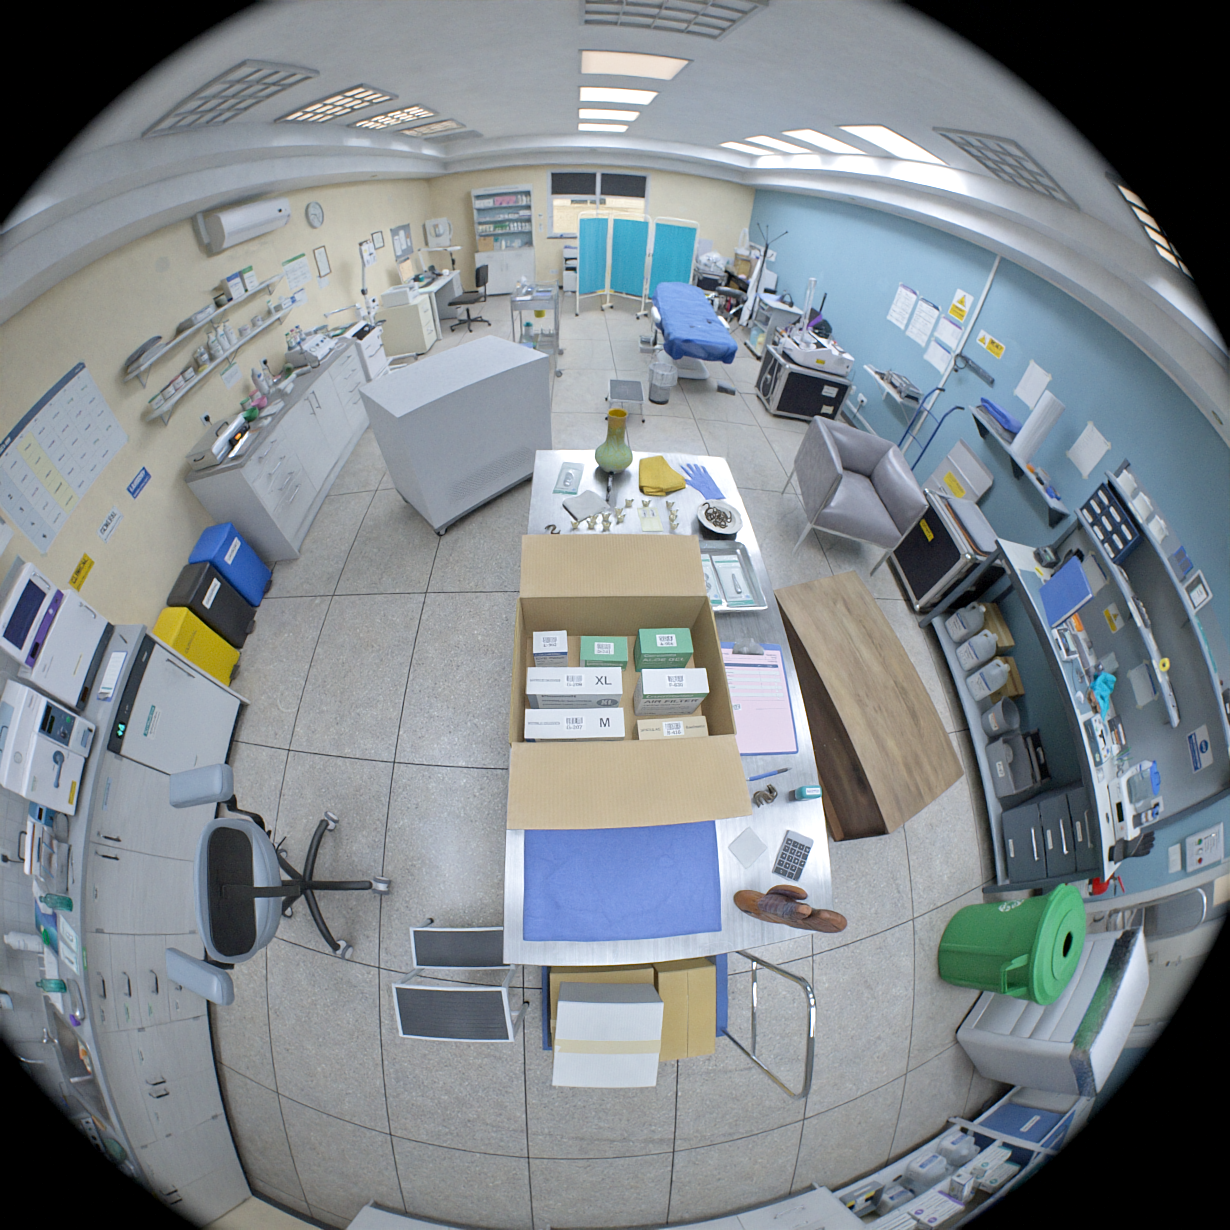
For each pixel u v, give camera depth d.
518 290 2.974
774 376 3.185
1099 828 0.645
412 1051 1.069
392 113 1.117
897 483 1.982
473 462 2.218
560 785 0.708
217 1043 0.825
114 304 0.694
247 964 1.150
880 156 1.089
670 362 3.858
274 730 1.812
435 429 1.875
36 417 0.507
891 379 2.425
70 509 0.874
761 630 1.126
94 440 0.929
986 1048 0.597
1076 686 0.993
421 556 2.420
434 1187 0.592
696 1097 0.967
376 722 1.872
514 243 4.838
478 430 2.078
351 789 1.692
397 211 3.320
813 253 3.208
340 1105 0.819
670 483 1.408
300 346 2.169
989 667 1.674
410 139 1.965
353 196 2.349
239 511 1.982
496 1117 0.911
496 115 1.718
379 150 1.721
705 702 0.965
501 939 1.219
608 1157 0.787
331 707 1.900
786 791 0.889
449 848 1.587
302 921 1.332
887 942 1.271
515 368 1.934
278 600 2.249
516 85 1.048
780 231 3.692
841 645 1.615
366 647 2.087
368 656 2.059
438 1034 0.857
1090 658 1.070
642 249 3.999
